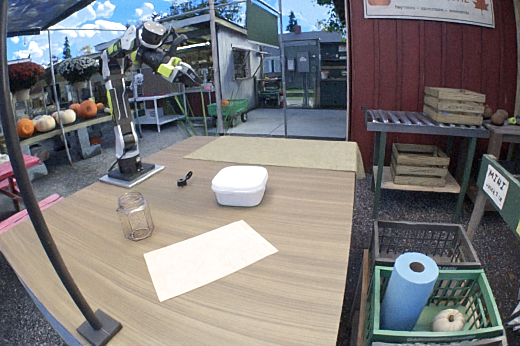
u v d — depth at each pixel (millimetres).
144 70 6711
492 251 1331
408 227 845
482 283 506
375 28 2335
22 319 882
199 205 692
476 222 731
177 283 409
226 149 1173
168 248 507
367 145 2768
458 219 1793
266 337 306
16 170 197
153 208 678
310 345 287
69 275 253
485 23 1847
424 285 451
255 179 679
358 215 2078
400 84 2423
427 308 619
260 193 678
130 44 618
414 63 2316
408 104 2468
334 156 1003
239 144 1240
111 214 642
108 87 797
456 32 2038
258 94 8294
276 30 3491
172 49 630
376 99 2564
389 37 2328
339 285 392
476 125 1573
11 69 2337
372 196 2368
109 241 522
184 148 1241
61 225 571
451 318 497
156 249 505
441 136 2425
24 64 2568
